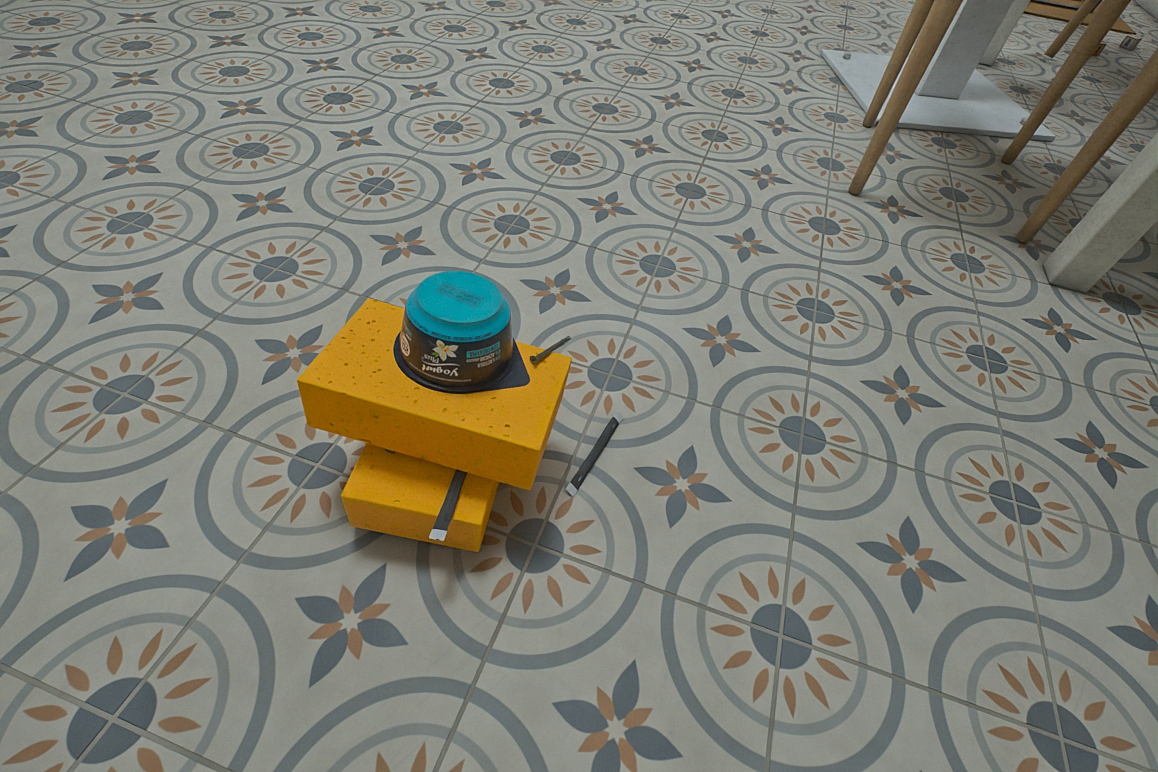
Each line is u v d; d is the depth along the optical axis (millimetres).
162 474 515
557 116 1073
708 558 513
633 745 411
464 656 439
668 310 734
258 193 815
